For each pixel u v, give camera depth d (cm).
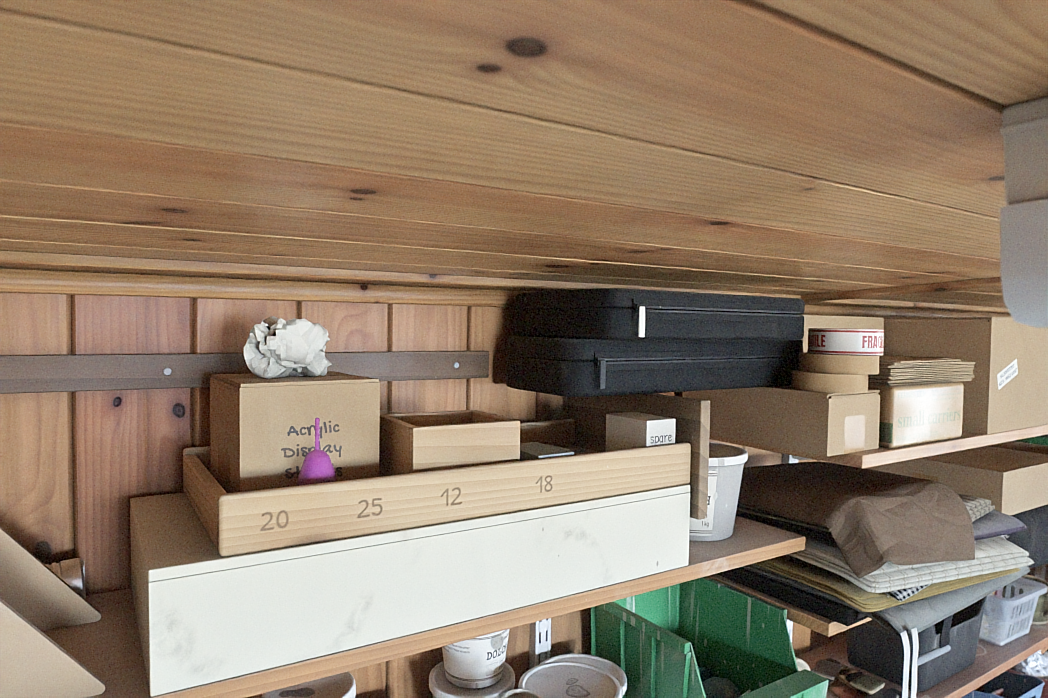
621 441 80.6
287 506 54.7
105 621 62.0
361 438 65.4
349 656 57.5
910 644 97.5
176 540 56.1
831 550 92.6
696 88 26.1
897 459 95.3
